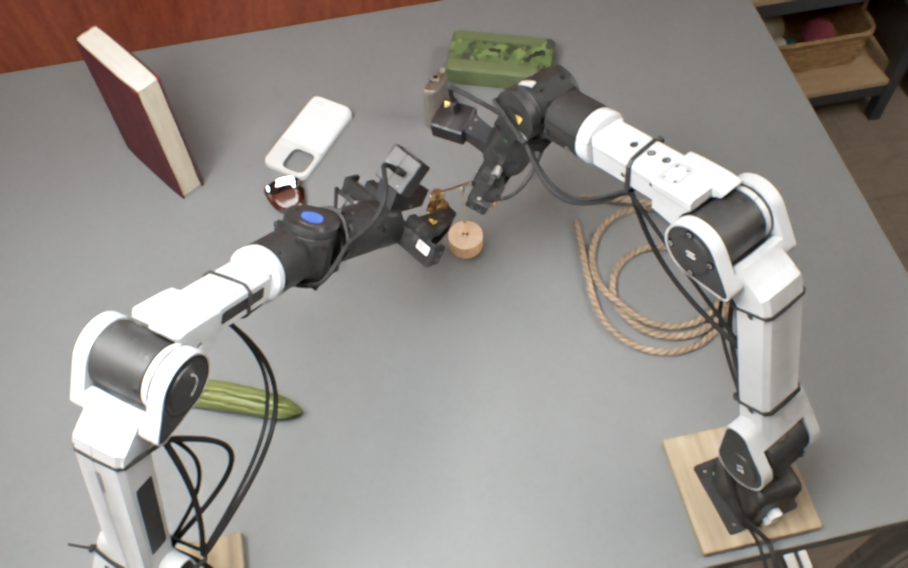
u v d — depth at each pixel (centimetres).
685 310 123.8
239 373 120.2
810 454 112.7
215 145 140.8
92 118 144.2
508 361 120.3
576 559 106.6
